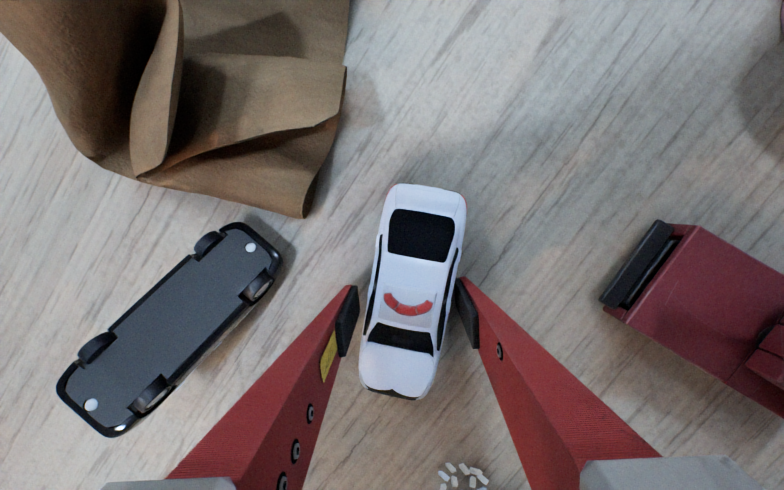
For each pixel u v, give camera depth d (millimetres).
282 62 102
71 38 75
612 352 122
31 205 141
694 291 102
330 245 129
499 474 132
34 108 136
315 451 139
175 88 79
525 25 114
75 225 140
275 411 52
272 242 132
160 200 135
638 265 109
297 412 60
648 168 115
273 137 122
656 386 122
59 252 142
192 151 102
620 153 115
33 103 136
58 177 138
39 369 149
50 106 135
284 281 133
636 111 113
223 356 139
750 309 101
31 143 138
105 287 141
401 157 123
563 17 112
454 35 117
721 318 102
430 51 118
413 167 123
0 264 146
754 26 107
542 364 59
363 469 138
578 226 119
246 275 118
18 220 142
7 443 155
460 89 118
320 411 73
